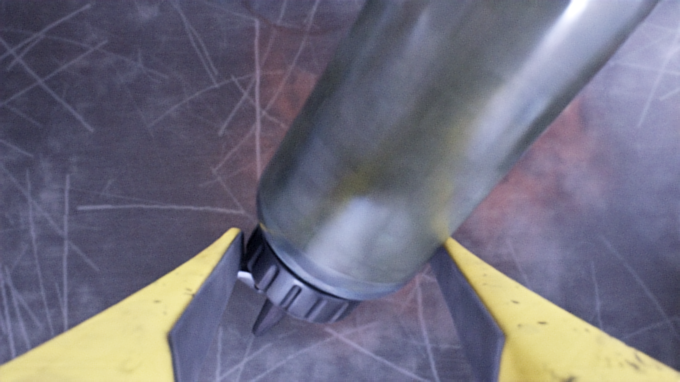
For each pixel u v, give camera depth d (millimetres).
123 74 187
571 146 176
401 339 175
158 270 182
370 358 176
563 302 173
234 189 182
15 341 183
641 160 174
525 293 101
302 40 184
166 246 182
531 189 176
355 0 184
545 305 95
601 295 172
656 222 173
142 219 184
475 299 101
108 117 187
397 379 175
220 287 120
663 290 171
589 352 78
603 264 173
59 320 183
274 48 185
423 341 175
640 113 175
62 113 188
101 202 185
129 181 185
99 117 187
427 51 97
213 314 113
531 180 176
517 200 176
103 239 184
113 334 83
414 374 174
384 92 103
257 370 178
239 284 180
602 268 173
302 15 185
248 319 179
